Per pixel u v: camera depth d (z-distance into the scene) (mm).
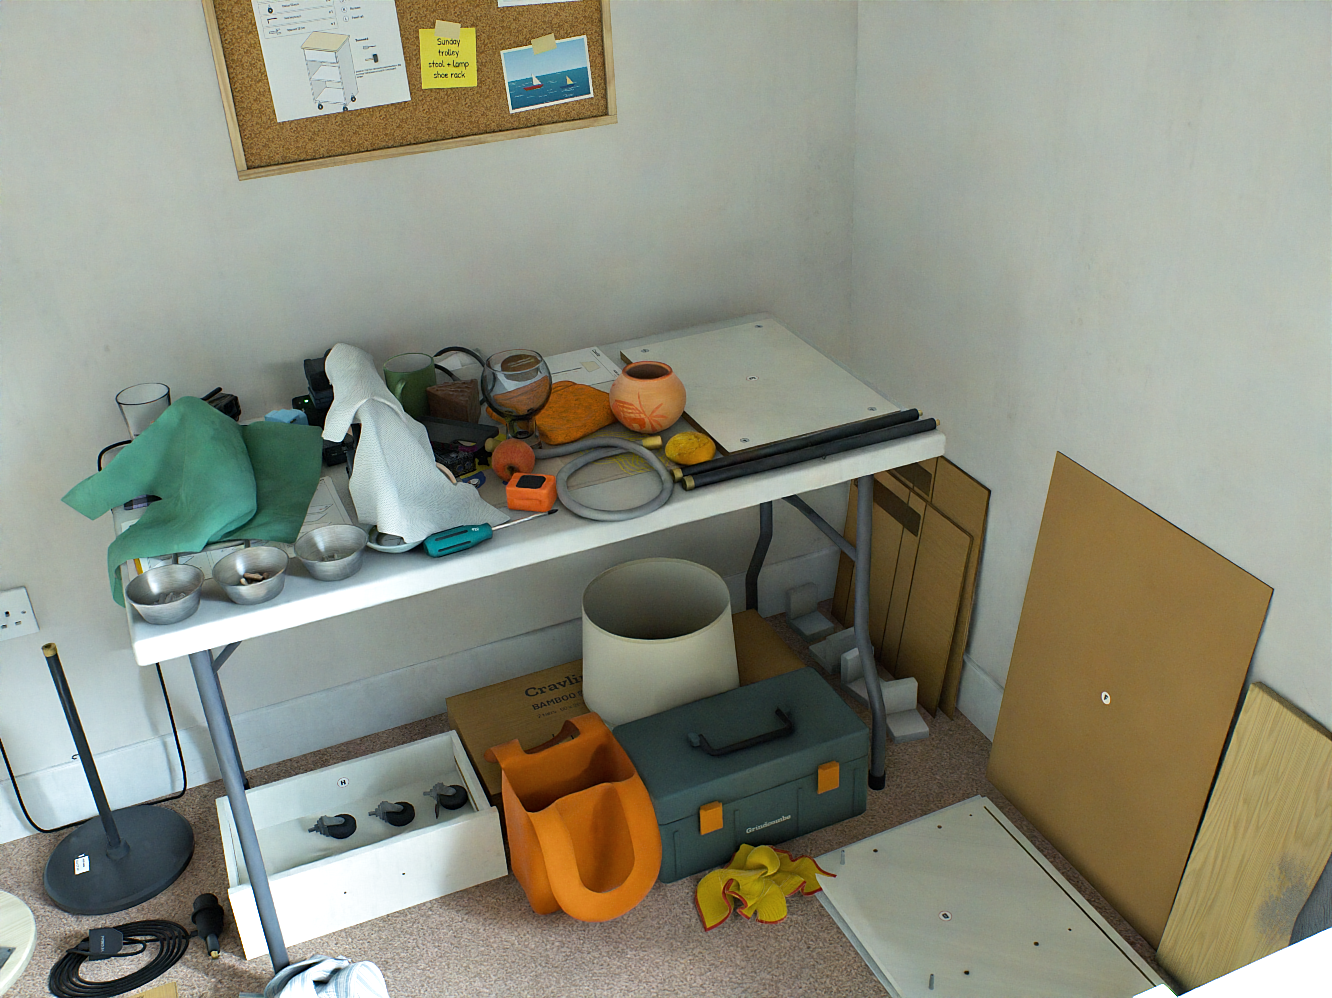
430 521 1824
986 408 2283
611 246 2367
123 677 2354
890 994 2008
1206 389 1790
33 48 1871
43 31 1867
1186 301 1786
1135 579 1996
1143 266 1846
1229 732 1910
